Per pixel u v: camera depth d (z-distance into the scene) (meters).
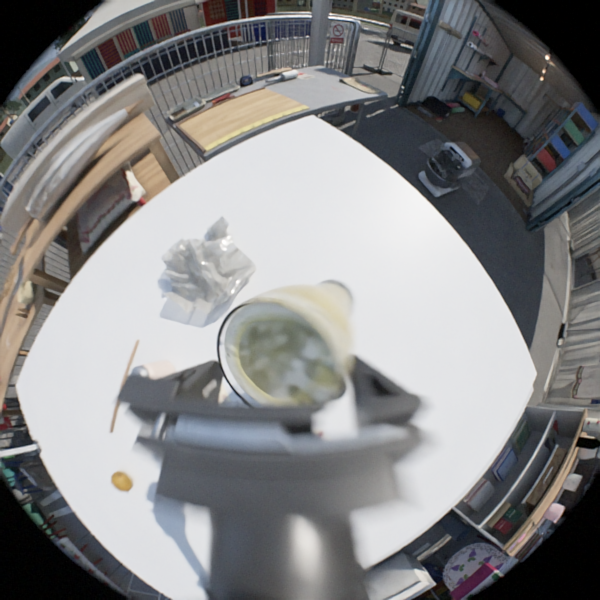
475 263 0.482
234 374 0.122
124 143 0.422
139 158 0.734
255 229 0.482
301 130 0.592
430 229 0.502
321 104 0.710
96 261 0.454
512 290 1.318
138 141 0.417
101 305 0.422
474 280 0.468
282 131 0.588
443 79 1.658
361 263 0.467
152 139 0.418
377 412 0.085
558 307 1.299
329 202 0.508
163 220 0.488
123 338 0.404
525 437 0.804
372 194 0.522
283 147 0.563
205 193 0.511
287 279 0.452
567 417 0.460
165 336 0.412
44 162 0.271
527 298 1.306
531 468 0.483
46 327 0.387
